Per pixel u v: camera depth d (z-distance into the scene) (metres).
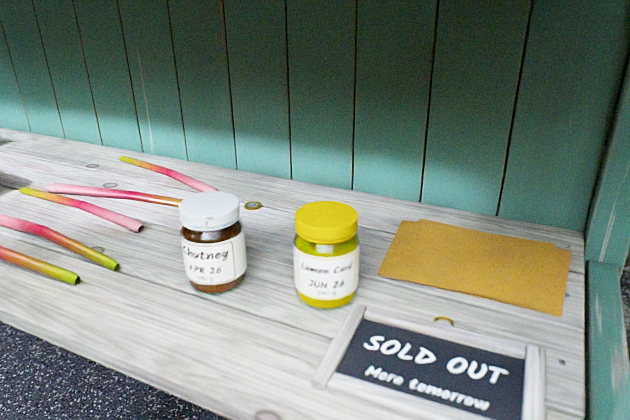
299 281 0.538
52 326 0.526
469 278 0.577
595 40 0.597
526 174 0.696
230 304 0.557
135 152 1.019
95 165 0.956
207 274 0.553
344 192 0.821
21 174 0.921
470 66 0.672
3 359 1.084
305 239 0.511
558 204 0.693
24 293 0.581
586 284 0.629
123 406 0.961
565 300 0.551
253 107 0.856
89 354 0.506
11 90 1.134
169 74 0.910
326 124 0.806
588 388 0.471
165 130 0.970
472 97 0.687
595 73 0.610
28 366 1.063
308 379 0.452
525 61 0.640
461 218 0.731
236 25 0.807
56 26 0.989
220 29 0.823
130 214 0.762
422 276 0.584
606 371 0.485
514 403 0.417
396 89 0.730
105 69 0.976
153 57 0.911
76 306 0.557
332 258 0.507
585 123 0.637
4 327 1.181
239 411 0.428
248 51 0.816
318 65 0.771
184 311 0.545
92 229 0.721
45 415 0.945
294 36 0.769
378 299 0.558
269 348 0.490
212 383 0.450
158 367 0.469
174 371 0.464
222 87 0.868
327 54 0.757
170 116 0.949
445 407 0.406
